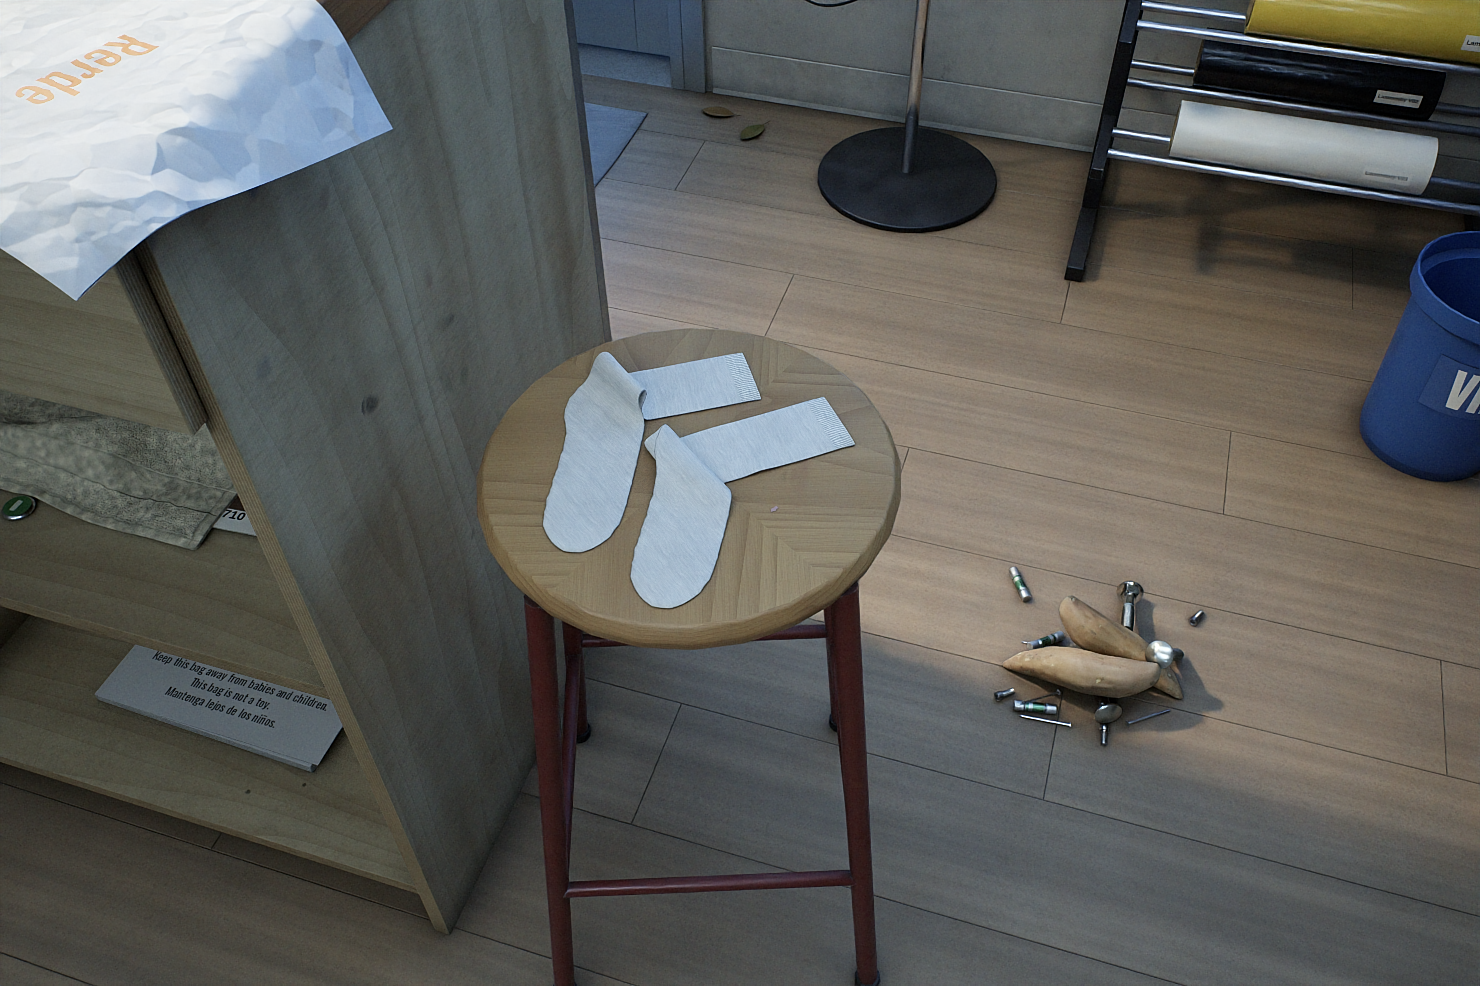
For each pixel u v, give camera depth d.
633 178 2.446
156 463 1.270
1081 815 1.531
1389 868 1.481
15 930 1.451
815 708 1.637
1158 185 2.409
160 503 1.242
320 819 1.420
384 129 0.849
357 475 1.020
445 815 1.350
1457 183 1.999
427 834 1.315
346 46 0.836
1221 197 2.380
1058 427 1.976
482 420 1.223
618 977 1.406
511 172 1.166
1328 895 1.459
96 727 1.504
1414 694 1.640
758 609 0.919
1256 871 1.480
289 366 0.897
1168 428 1.972
